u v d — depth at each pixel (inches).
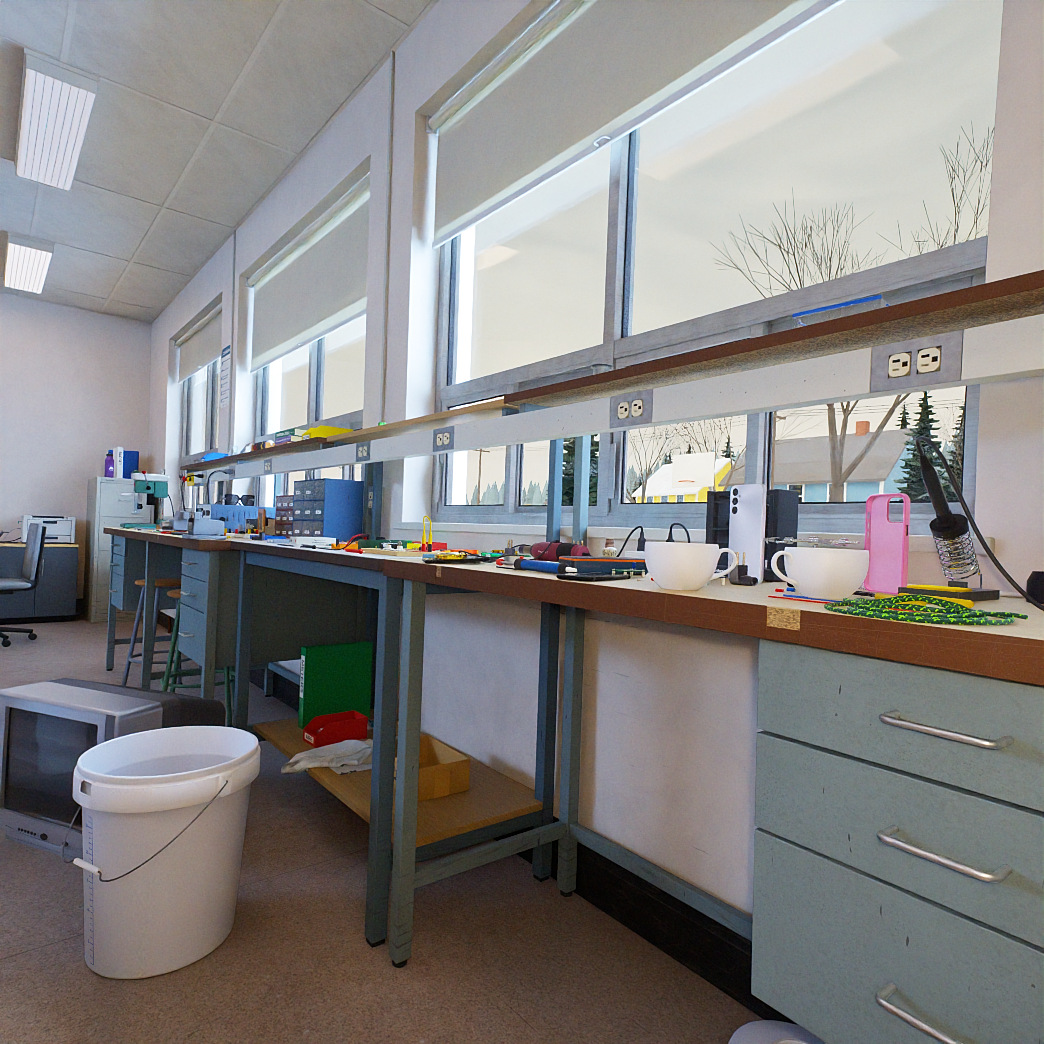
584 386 58.94
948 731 25.38
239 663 97.08
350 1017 53.97
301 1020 53.55
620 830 68.96
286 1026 52.92
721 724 59.94
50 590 241.18
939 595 36.94
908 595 32.64
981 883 25.76
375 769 62.90
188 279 223.74
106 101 131.31
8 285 229.90
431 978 58.69
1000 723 25.37
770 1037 48.06
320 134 137.72
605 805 70.69
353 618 113.59
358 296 130.58
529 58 90.75
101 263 214.25
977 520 45.15
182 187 162.87
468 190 101.08
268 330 172.35
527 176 89.93
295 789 98.31
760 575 44.39
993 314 37.78
